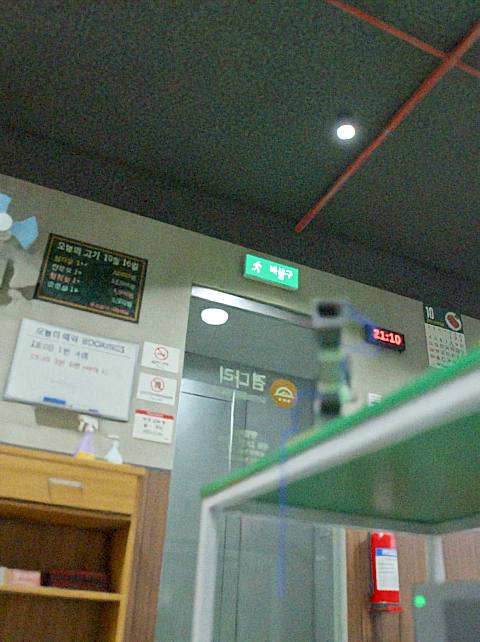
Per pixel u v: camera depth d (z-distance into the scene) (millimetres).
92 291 3053
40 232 3077
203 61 2842
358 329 3730
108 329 3003
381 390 3592
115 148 3401
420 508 2143
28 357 2753
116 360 2936
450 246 4076
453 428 1316
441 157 3326
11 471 2119
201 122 3194
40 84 3007
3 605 2251
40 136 3339
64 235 3130
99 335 2967
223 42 2741
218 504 2001
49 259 3028
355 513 2282
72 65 2894
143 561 2585
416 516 2288
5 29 2720
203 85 2971
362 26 2626
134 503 2274
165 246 3377
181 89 3000
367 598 2956
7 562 2324
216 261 3486
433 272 4290
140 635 2446
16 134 3278
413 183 3533
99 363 2891
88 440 2579
